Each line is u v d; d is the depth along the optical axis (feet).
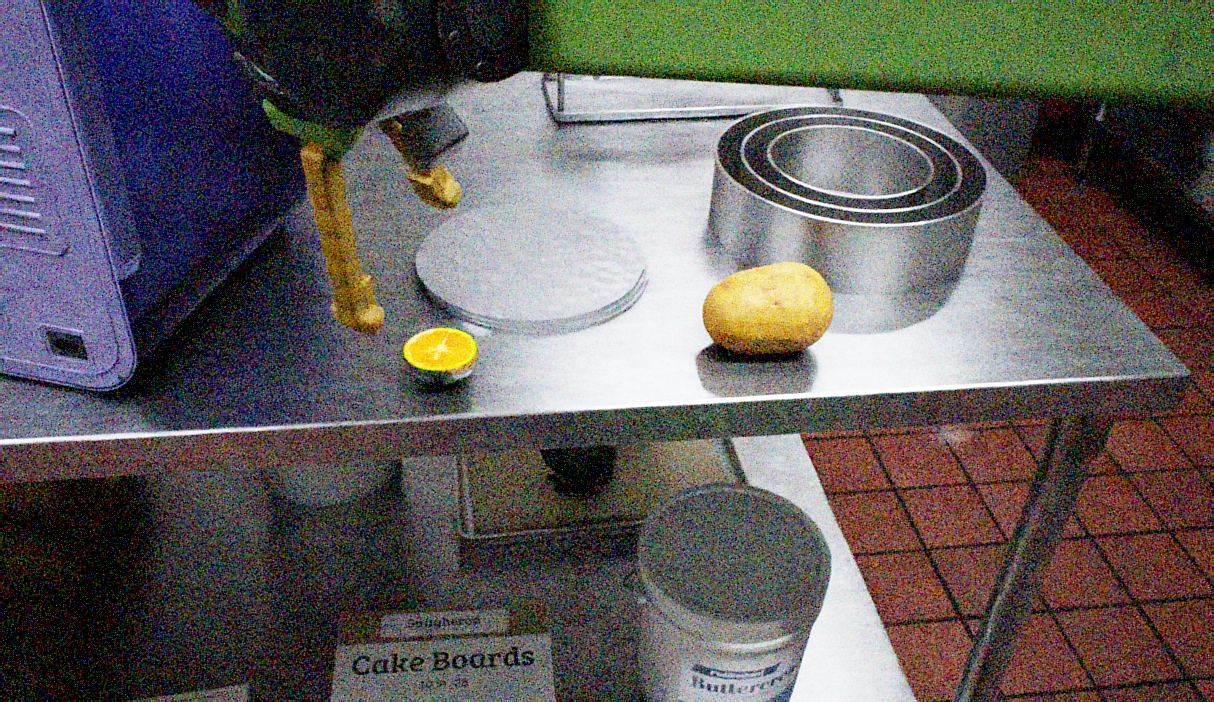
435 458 5.685
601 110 4.071
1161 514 6.656
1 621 4.724
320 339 2.822
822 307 2.708
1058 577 6.200
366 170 3.624
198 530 5.206
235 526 5.236
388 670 4.304
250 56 1.613
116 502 5.343
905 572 6.192
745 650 3.931
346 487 5.330
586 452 5.254
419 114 1.659
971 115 8.082
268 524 5.254
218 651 4.631
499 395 2.654
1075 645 5.801
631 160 3.752
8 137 2.220
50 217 2.317
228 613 4.800
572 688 4.535
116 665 4.555
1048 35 0.860
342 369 2.719
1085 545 6.417
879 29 0.961
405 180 3.574
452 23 1.193
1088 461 3.114
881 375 2.772
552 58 1.274
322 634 4.723
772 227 3.073
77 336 2.504
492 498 5.405
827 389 2.717
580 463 5.221
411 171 2.224
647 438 2.706
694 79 1.138
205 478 5.504
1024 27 0.871
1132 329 2.985
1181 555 6.375
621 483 5.525
